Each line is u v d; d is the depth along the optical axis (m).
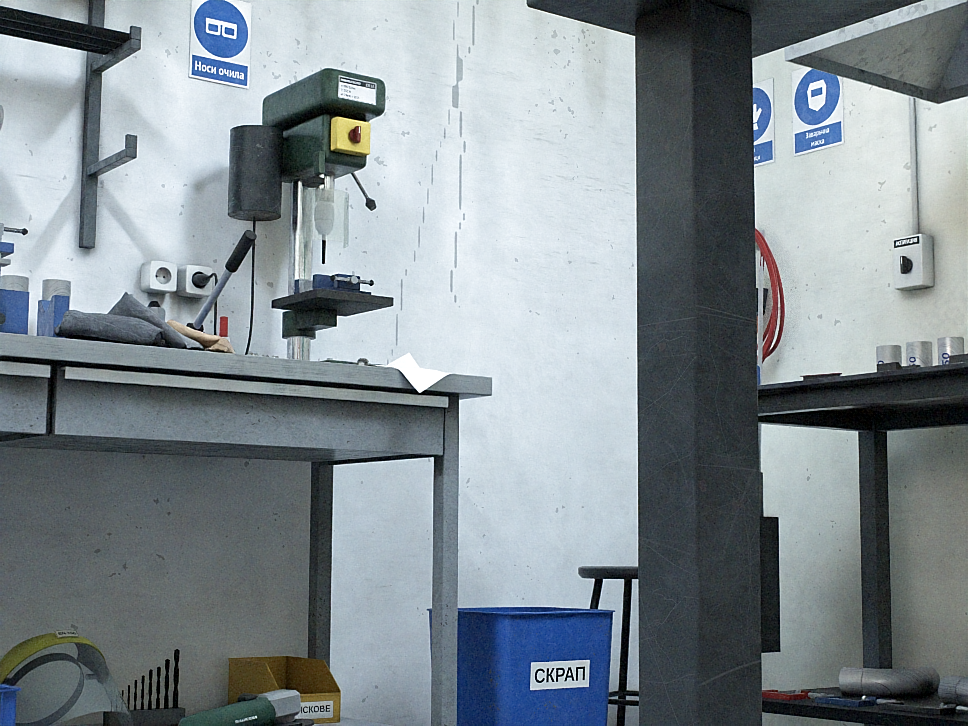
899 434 3.953
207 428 2.935
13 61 3.421
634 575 3.798
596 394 4.344
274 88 3.815
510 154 4.242
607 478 4.339
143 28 3.618
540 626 3.454
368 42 3.996
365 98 3.525
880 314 4.032
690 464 0.685
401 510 3.919
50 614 3.352
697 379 0.687
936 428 3.863
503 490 4.117
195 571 3.565
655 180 0.719
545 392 4.235
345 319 3.874
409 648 3.893
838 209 4.175
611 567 3.828
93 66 3.494
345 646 3.784
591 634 3.541
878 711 3.038
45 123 3.452
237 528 3.640
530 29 4.328
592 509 4.295
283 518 3.715
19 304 2.960
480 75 4.206
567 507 4.243
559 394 4.264
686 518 0.685
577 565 4.244
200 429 2.926
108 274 3.507
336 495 3.809
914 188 3.954
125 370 2.881
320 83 3.481
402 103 4.042
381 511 3.883
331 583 3.777
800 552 4.186
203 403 2.935
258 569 3.662
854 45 3.531
